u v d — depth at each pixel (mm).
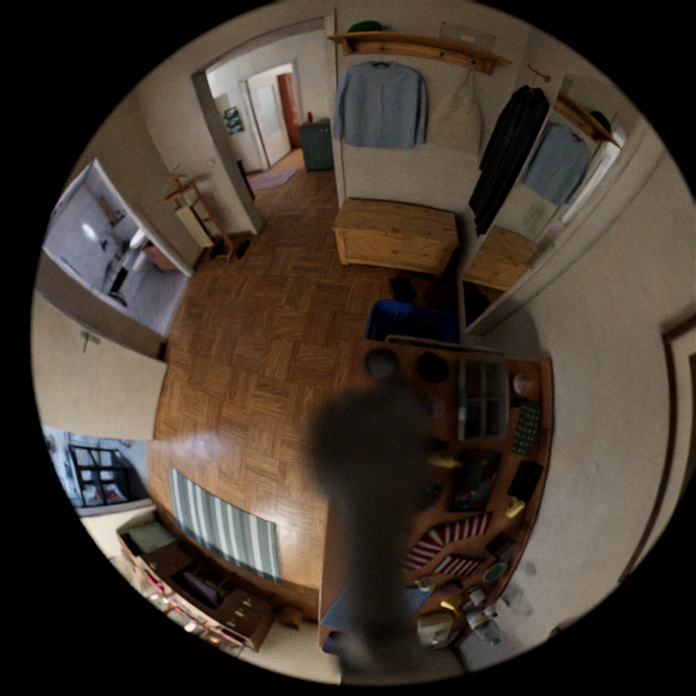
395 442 91
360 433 96
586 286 355
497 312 788
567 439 351
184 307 1539
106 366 525
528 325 660
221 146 807
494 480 402
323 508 1044
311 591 673
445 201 1343
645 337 147
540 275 506
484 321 889
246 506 975
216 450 1115
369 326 1221
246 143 1879
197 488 942
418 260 1510
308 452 88
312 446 90
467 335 1287
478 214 979
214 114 501
